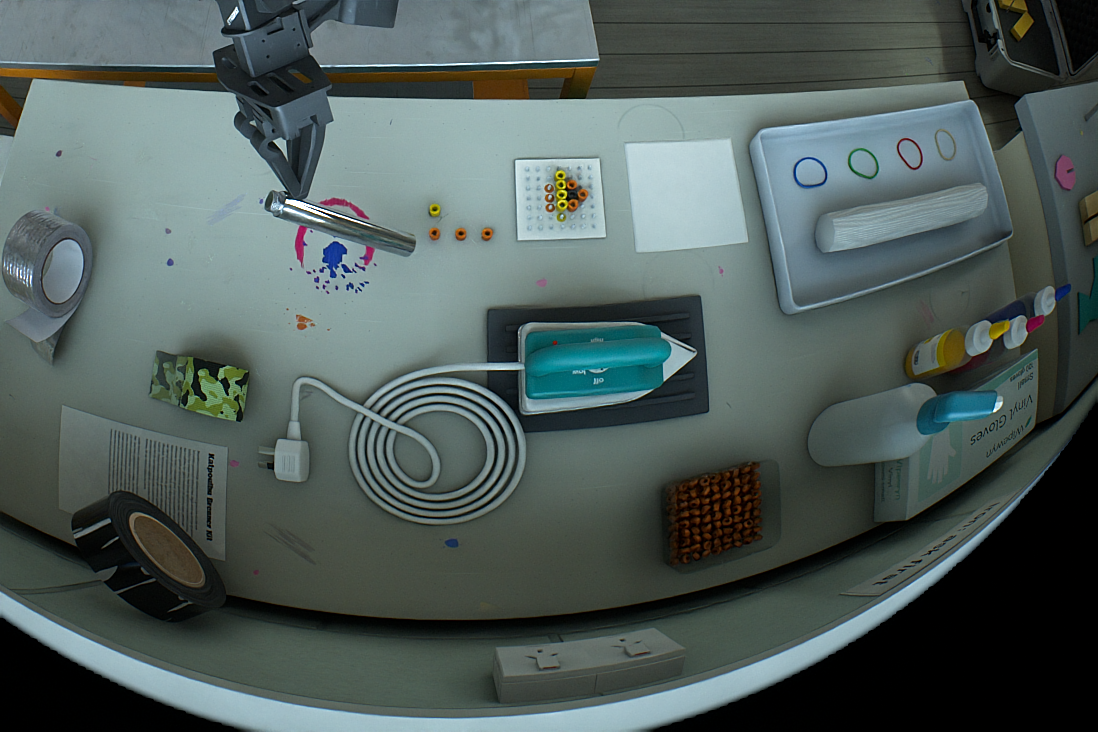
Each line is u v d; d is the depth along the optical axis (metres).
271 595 0.351
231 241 0.576
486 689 0.208
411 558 0.388
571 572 0.374
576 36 0.784
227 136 0.646
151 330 0.513
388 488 0.428
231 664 0.207
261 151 0.440
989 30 1.510
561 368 0.414
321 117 0.413
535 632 0.336
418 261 0.570
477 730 0.131
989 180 0.568
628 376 0.445
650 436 0.456
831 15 1.735
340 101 0.675
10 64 0.754
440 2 0.815
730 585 0.370
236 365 0.500
